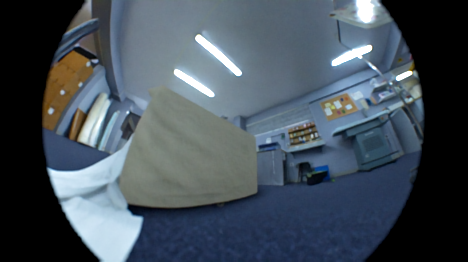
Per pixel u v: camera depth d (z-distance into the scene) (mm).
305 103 2257
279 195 904
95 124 1201
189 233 237
